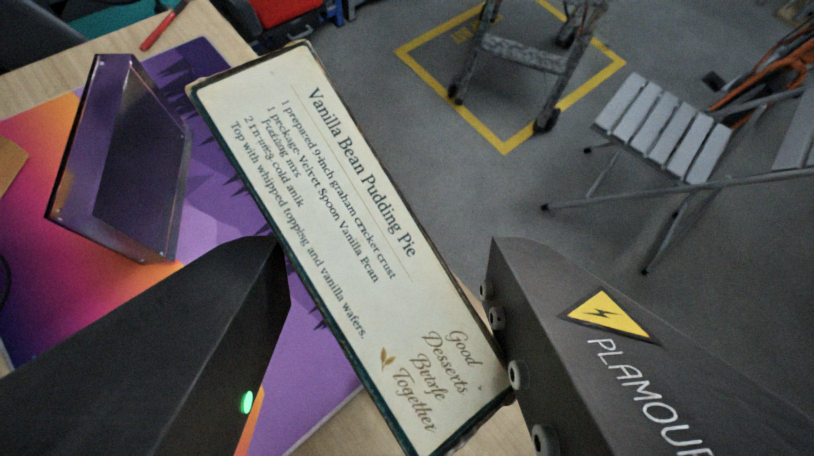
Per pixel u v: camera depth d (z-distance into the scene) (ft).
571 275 0.283
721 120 4.509
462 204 4.908
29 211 1.358
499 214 4.897
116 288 1.276
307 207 0.281
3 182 1.358
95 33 2.963
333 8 5.722
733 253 4.979
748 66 6.584
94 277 1.284
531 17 6.591
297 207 0.279
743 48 6.777
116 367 0.190
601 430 0.165
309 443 1.150
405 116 5.423
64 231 1.339
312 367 1.230
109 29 2.993
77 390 0.177
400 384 0.278
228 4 4.823
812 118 2.988
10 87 1.579
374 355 0.276
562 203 4.657
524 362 0.255
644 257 4.832
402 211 0.297
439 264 0.298
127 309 0.232
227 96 0.280
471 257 4.611
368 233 0.289
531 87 5.892
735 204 5.316
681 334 0.227
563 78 4.757
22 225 1.334
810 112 3.050
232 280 0.263
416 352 0.285
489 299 0.338
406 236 0.295
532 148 5.395
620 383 0.190
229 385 0.223
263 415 1.161
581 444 0.182
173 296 0.245
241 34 5.261
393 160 5.091
